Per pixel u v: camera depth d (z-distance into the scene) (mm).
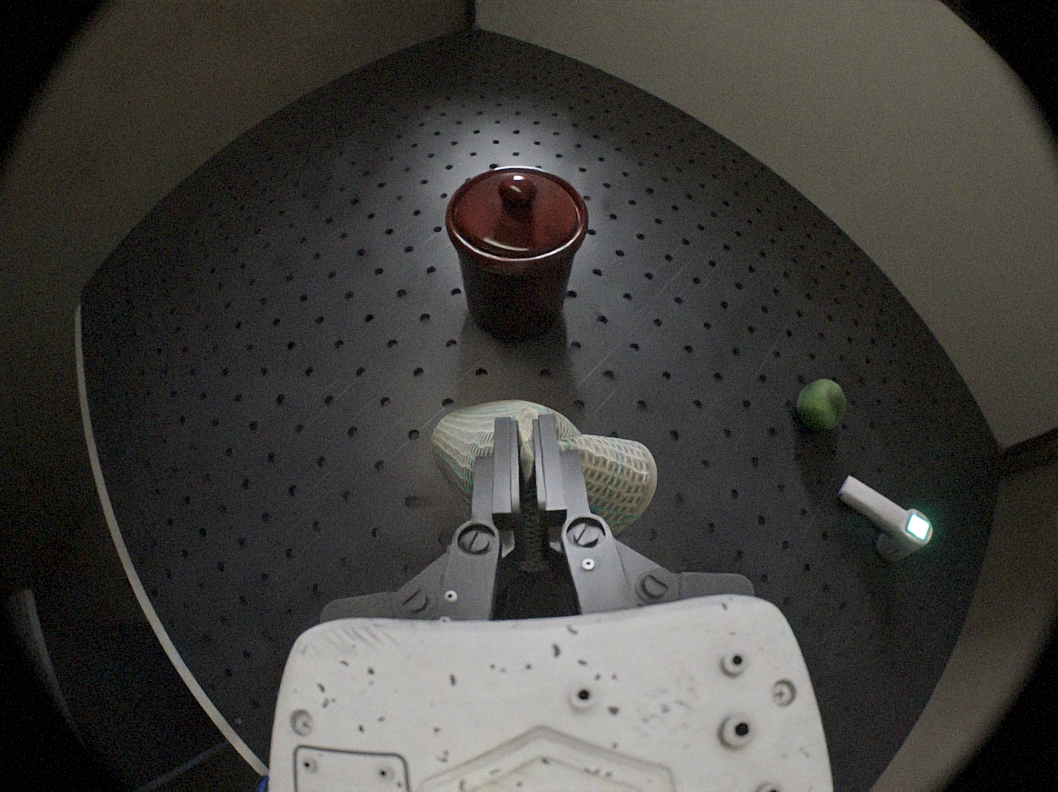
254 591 318
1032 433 323
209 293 447
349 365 418
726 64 503
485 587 78
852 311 497
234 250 480
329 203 510
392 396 409
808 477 397
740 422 418
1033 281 235
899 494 390
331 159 551
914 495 389
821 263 527
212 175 551
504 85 652
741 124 587
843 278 522
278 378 408
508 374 424
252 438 380
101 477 332
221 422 383
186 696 556
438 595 81
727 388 433
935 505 383
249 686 272
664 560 361
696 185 562
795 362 453
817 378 447
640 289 474
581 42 672
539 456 110
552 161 556
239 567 325
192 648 274
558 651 53
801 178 572
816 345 466
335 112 614
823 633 325
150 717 374
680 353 445
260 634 300
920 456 412
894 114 326
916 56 216
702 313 468
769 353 454
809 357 457
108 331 415
